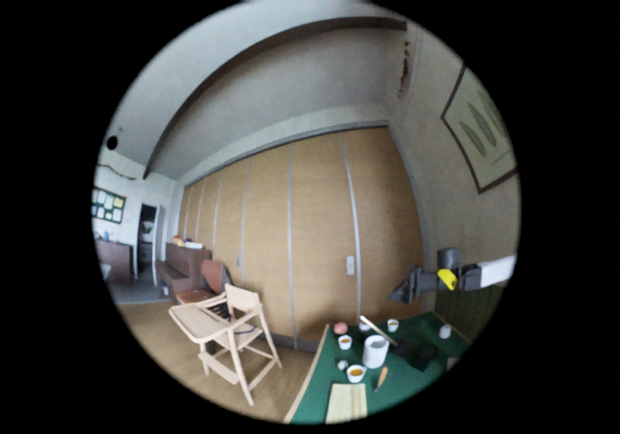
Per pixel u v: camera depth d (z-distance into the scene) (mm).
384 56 625
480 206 307
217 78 715
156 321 545
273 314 1085
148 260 2190
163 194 2330
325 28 393
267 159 1601
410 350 223
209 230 1667
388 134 1182
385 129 1207
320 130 1432
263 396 265
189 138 1554
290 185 1386
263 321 735
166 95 651
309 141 1467
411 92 636
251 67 812
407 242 904
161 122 975
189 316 409
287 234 1260
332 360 325
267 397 262
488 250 224
